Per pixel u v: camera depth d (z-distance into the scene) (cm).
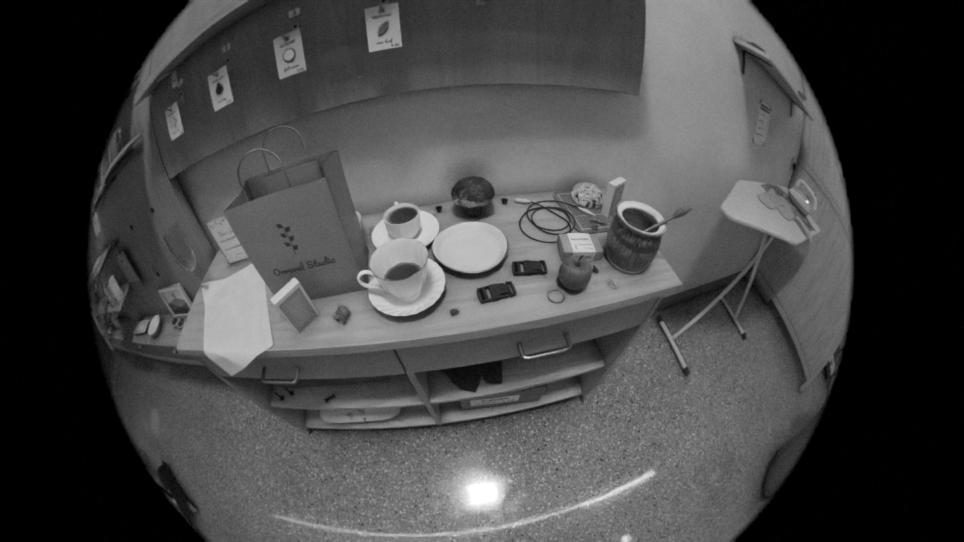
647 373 113.1
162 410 80.9
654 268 53.7
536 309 48.6
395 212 60.9
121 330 57.7
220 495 59.7
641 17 36.9
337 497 78.9
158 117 28.2
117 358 84.9
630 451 88.4
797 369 80.9
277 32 31.1
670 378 108.8
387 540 67.3
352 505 77.3
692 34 40.8
